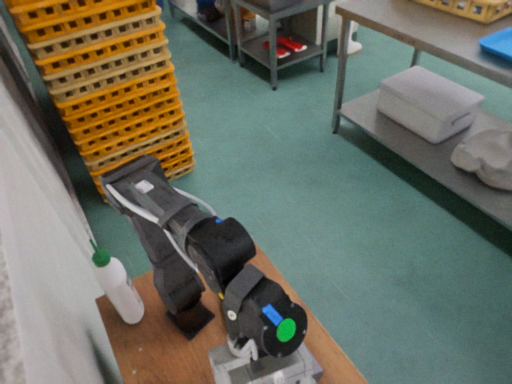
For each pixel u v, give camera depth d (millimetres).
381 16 1934
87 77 1768
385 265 1879
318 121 2778
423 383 1489
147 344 842
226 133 2740
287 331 387
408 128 2311
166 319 881
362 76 3200
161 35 1844
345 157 2475
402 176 2318
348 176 2346
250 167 2461
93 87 1810
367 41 3668
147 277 966
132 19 1713
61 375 600
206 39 3926
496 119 2337
